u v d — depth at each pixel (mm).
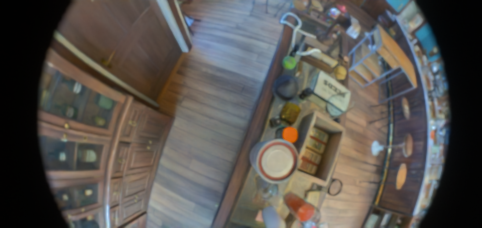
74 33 291
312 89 590
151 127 1215
